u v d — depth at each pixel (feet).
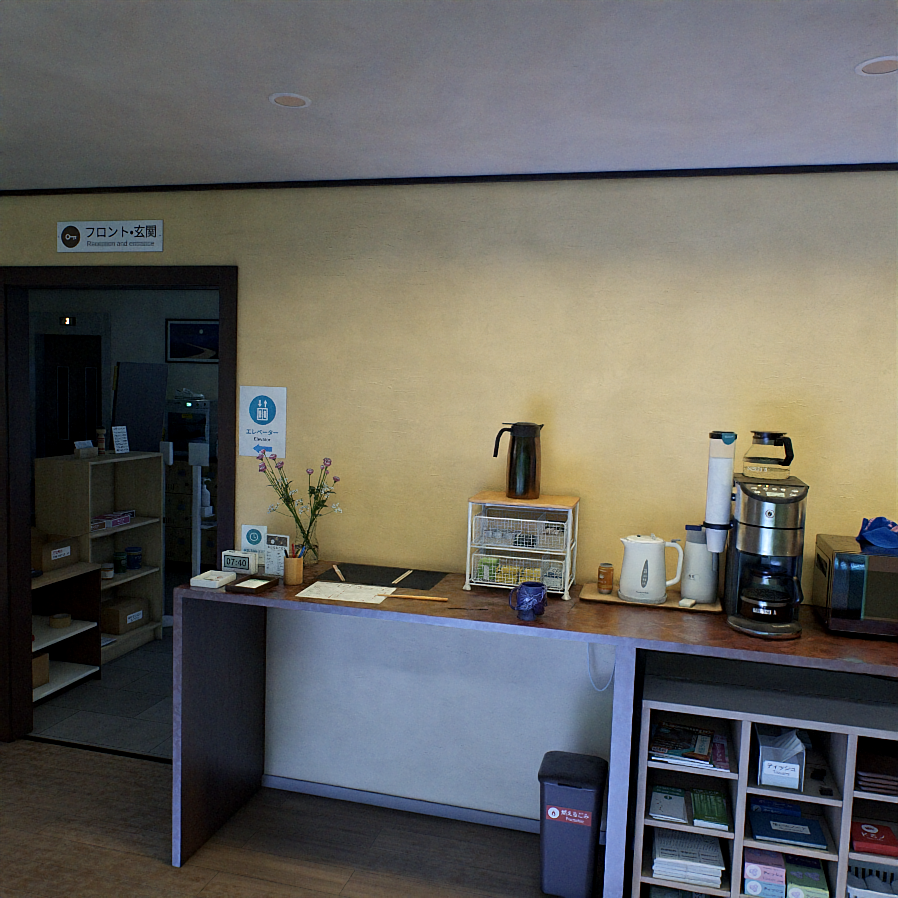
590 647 10.174
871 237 9.038
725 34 5.824
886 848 7.892
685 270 9.559
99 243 11.510
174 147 9.239
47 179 11.021
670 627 8.384
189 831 9.674
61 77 7.138
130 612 16.848
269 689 11.364
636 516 9.912
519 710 10.468
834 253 9.144
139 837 10.109
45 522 15.423
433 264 10.322
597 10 5.520
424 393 10.477
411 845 10.137
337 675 11.084
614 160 9.160
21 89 7.481
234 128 8.448
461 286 10.251
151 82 7.186
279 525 11.138
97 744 12.578
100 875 9.323
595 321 9.865
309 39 6.155
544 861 9.216
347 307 10.656
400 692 10.868
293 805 10.986
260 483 11.164
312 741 11.254
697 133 8.094
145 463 17.353
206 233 11.092
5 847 9.804
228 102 7.646
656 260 9.633
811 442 9.350
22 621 12.627
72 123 8.466
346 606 8.751
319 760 11.248
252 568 9.981
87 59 6.702
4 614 12.367
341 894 9.128
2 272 11.921
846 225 9.092
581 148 8.740
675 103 7.266
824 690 8.755
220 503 11.292
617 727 8.093
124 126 8.509
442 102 7.446
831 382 9.250
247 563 9.972
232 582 9.328
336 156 9.385
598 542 10.052
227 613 10.253
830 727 7.897
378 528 10.775
